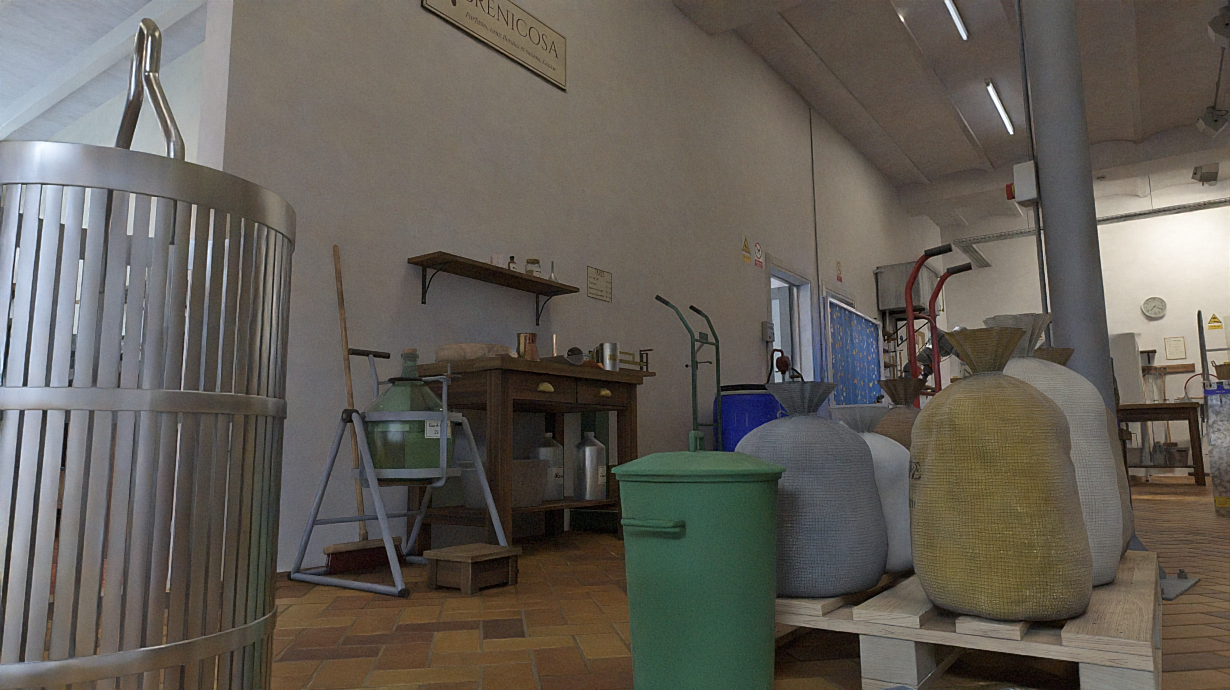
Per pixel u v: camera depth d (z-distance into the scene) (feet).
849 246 28.911
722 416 17.841
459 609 7.084
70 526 1.600
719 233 20.078
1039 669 5.016
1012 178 32.853
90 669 1.580
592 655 5.453
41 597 1.566
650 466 4.344
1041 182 8.761
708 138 20.048
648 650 4.302
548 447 12.338
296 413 9.786
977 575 4.385
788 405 5.563
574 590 7.987
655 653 4.261
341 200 10.626
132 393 1.679
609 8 16.689
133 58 2.177
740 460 4.380
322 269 10.283
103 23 15.012
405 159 11.627
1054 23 8.747
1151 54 23.913
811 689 4.637
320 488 8.656
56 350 1.633
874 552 5.113
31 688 1.541
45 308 1.639
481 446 12.389
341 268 10.527
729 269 20.372
